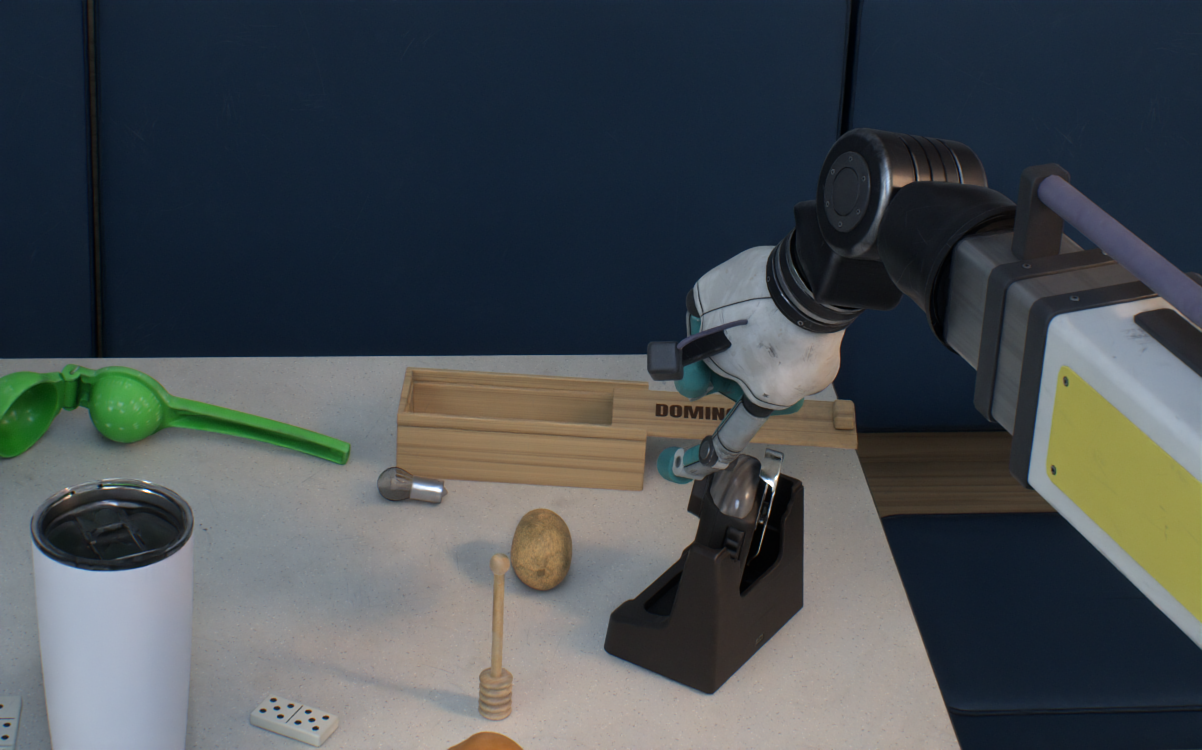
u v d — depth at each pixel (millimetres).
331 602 1819
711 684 1749
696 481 1758
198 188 2412
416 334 2488
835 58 2442
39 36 2347
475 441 1945
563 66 2412
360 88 2397
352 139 2413
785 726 1729
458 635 1795
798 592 1830
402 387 1970
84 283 2438
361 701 1727
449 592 1837
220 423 1974
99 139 2393
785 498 1807
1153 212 2531
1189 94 2492
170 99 2380
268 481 1944
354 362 2097
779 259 1578
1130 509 1280
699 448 1659
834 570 1886
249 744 1683
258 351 2475
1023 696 2274
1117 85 2480
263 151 2407
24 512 1892
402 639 1787
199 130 2393
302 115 2400
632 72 2421
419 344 2492
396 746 1689
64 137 2383
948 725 1740
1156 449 1254
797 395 1611
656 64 2421
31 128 2375
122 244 2426
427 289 2474
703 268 2498
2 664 1739
